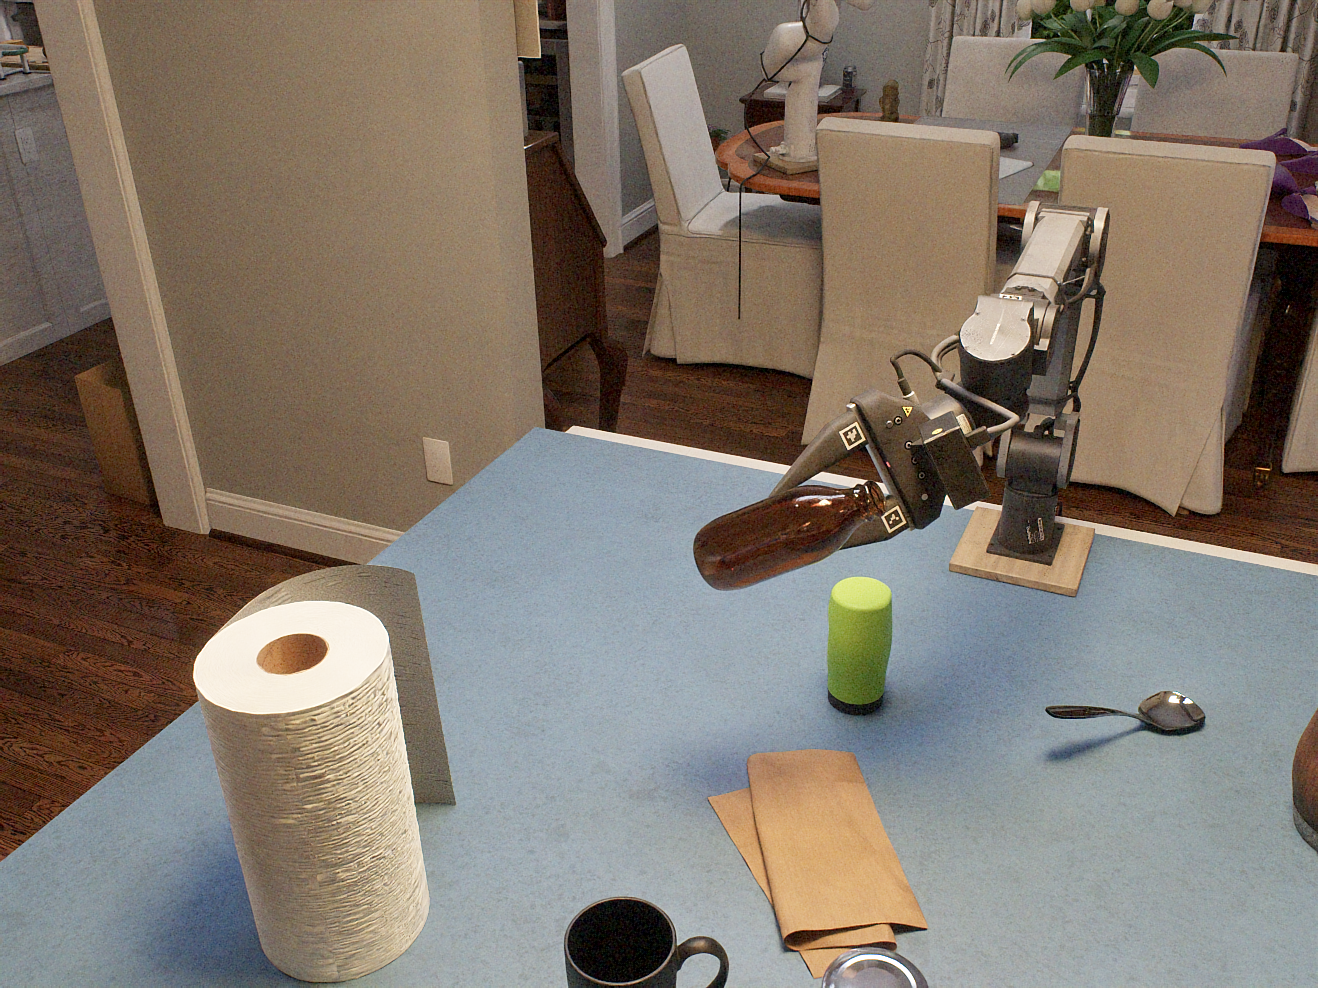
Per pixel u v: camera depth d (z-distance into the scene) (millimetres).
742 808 1186
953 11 5054
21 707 2734
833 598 1260
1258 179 2835
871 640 1252
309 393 3010
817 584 1525
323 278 2828
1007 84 4270
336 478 3106
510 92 2526
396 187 2634
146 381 3184
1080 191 3039
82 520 3453
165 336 3108
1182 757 1239
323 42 2544
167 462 3295
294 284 2872
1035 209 1343
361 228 2720
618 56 5104
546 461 1824
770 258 4017
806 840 1120
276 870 963
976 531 1600
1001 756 1246
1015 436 1499
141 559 3266
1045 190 3401
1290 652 1386
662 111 4004
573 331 3081
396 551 1612
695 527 1650
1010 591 1503
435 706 1130
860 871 1093
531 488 1753
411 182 2612
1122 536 1614
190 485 3300
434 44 2443
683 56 4225
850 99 5227
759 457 3703
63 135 4509
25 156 4366
